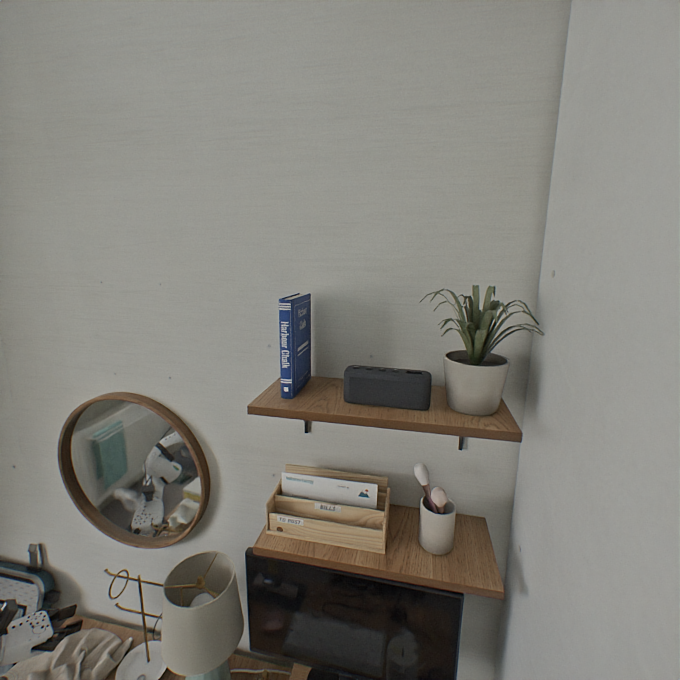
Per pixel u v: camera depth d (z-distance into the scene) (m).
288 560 0.841
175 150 0.866
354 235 0.817
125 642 1.114
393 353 0.849
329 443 0.928
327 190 0.811
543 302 0.702
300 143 0.803
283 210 0.839
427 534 0.764
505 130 0.718
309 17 0.752
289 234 0.847
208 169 0.858
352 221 0.812
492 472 0.854
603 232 0.487
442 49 0.714
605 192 0.487
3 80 0.925
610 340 0.456
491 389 0.661
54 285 1.012
